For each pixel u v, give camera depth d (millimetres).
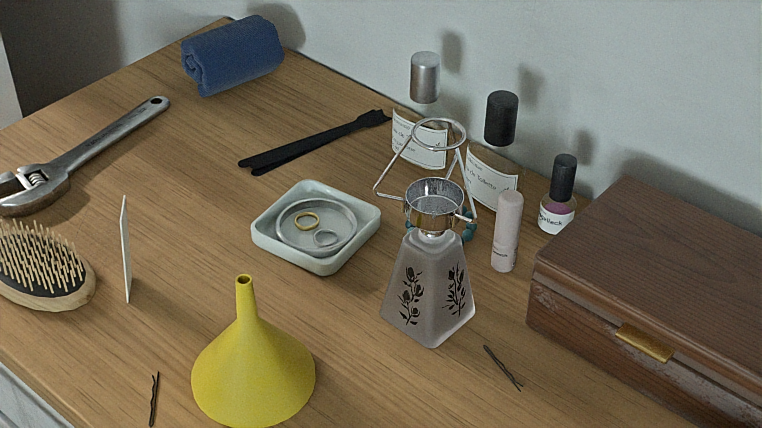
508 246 815
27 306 796
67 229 868
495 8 875
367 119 987
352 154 952
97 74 1421
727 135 783
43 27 1460
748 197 798
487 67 916
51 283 799
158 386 740
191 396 734
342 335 780
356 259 844
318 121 991
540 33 856
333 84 1040
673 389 712
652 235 757
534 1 843
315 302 806
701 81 774
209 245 855
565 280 731
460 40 922
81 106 1006
